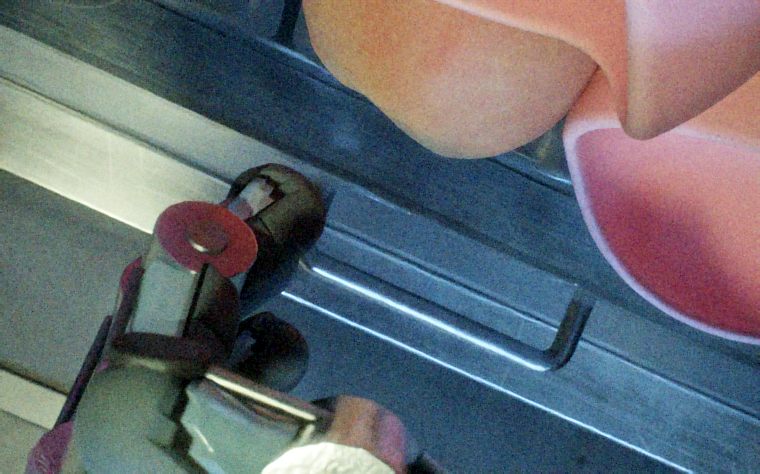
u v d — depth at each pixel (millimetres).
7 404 676
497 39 231
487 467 721
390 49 238
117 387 112
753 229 334
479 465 721
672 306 315
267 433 114
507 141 254
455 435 719
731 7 130
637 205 326
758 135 224
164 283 155
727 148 334
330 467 110
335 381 709
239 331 211
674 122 155
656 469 737
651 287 315
